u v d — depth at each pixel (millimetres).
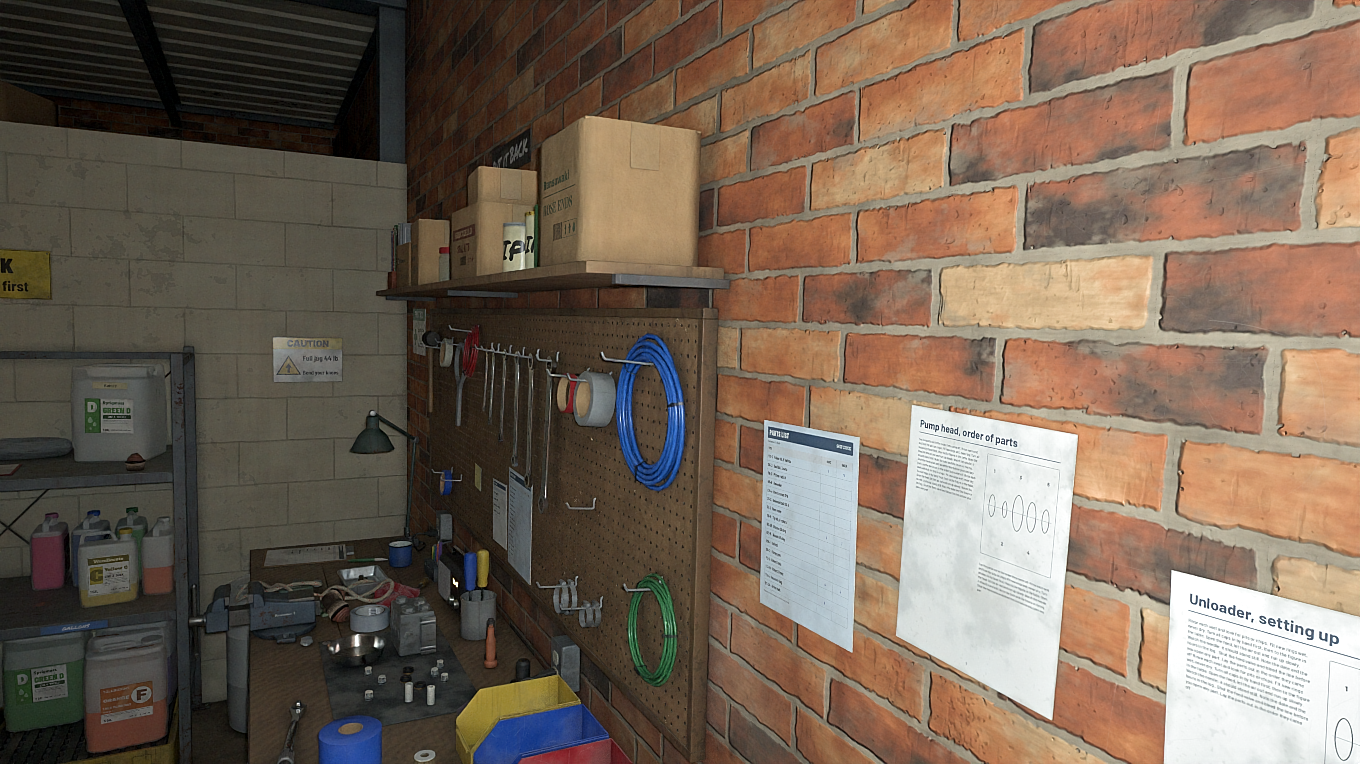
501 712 1799
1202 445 661
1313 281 590
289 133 7385
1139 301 706
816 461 1114
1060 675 781
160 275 3581
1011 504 827
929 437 927
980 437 861
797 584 1157
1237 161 635
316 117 7292
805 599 1140
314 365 3891
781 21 1175
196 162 3606
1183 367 674
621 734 1730
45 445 3241
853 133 1038
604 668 1730
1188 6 666
